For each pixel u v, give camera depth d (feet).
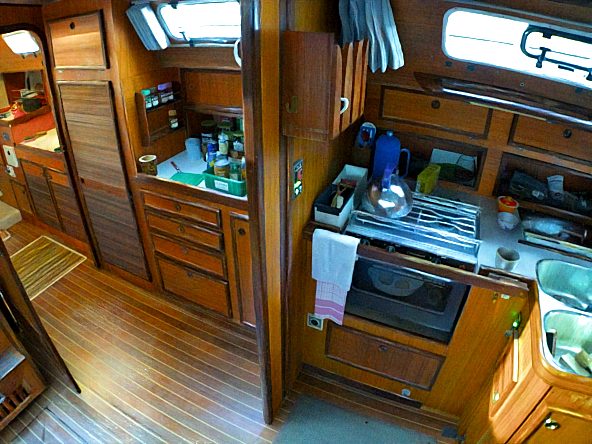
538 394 2.906
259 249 3.624
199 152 7.144
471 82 4.130
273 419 5.481
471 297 4.259
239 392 5.939
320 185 4.928
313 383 6.120
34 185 8.879
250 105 2.900
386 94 5.630
